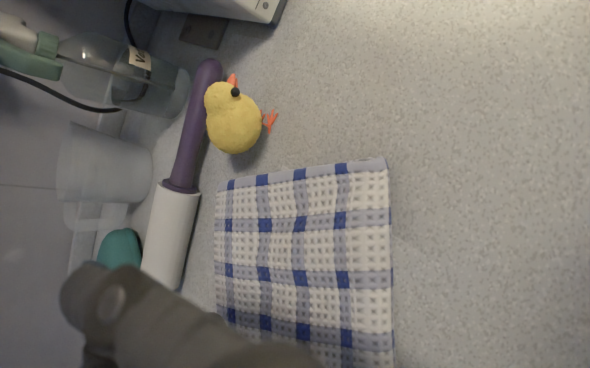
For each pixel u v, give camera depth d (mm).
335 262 183
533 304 139
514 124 153
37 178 414
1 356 468
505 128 156
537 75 146
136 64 291
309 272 195
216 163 305
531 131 147
